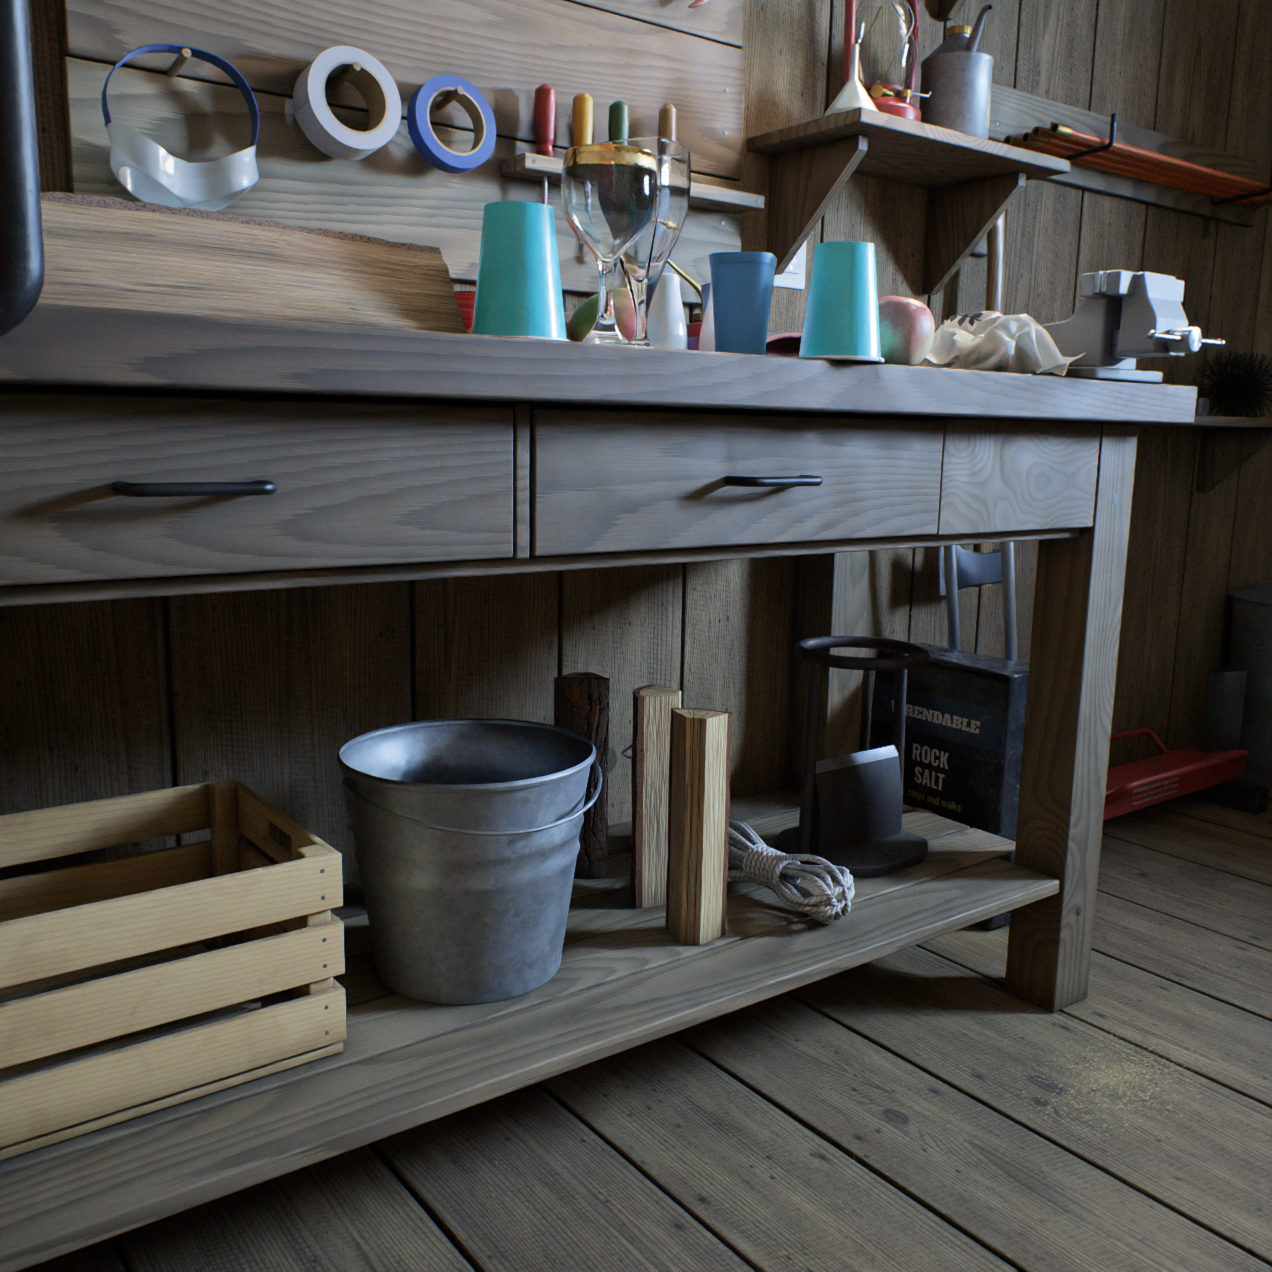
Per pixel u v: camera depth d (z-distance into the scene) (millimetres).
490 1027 1209
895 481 1312
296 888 1089
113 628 1383
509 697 1725
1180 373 2662
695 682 1936
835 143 1749
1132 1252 1186
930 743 2008
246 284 897
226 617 1460
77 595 845
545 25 1576
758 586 1987
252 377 827
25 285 265
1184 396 1548
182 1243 1174
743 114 1820
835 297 1159
